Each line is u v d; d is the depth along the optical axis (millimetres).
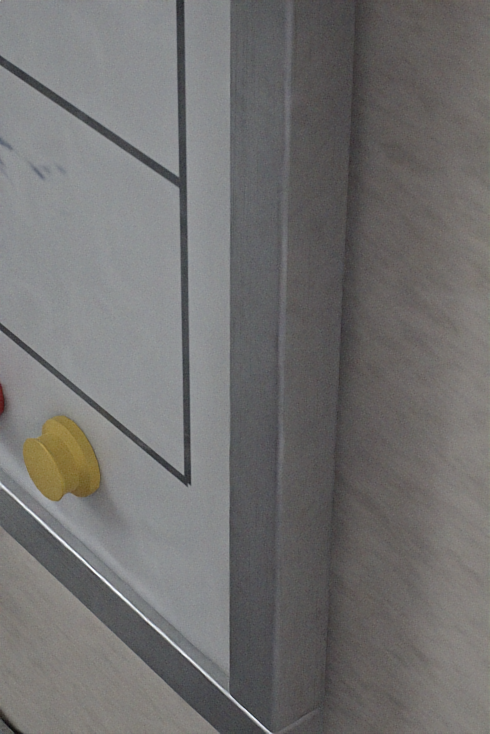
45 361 671
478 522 548
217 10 506
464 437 538
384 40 497
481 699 583
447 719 603
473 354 519
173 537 646
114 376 634
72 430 668
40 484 679
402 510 577
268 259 522
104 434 656
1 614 870
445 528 563
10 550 832
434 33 481
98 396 649
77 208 609
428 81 490
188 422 606
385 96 506
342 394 578
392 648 613
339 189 517
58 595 809
